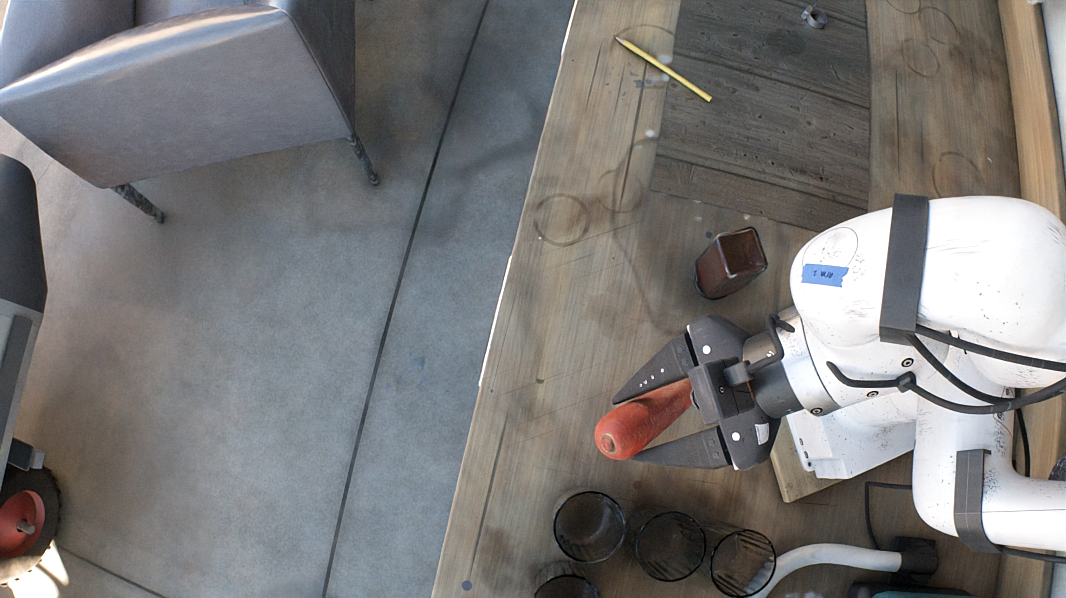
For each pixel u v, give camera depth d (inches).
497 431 26.13
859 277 12.42
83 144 43.55
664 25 30.65
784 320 15.78
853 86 30.06
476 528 25.23
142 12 48.70
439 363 60.76
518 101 67.06
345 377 60.33
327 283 62.38
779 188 28.62
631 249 27.92
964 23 31.62
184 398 59.53
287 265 62.76
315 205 64.22
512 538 25.16
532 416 26.28
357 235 63.52
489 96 67.18
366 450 58.82
